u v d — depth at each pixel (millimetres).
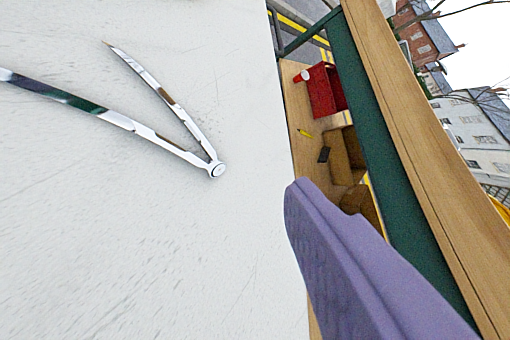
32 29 115
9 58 107
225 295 130
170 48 150
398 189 426
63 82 111
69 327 97
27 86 104
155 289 111
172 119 132
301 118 858
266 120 197
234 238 138
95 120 112
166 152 124
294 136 766
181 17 169
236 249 138
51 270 96
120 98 120
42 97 106
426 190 364
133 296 106
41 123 103
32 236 95
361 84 532
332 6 1835
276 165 186
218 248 131
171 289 114
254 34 241
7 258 92
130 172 113
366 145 493
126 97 122
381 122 471
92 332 100
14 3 116
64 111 108
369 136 491
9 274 92
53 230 98
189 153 128
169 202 119
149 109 126
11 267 93
